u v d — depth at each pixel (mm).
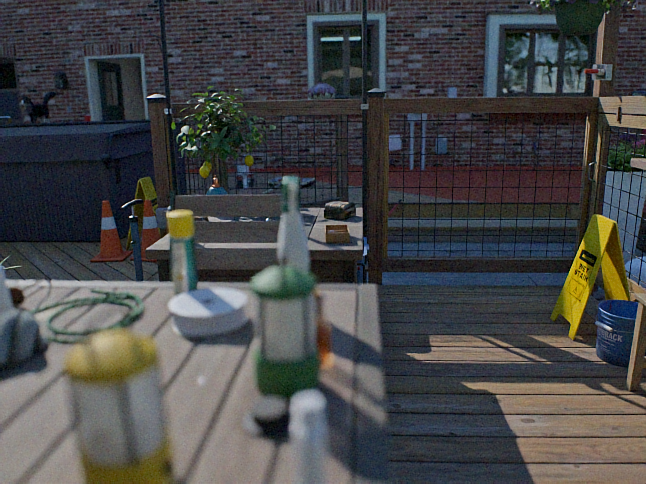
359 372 804
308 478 470
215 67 9203
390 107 3175
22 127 5484
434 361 2410
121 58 9420
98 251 4390
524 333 2674
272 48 9050
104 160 4369
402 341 2622
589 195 3209
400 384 2219
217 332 953
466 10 8653
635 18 8457
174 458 612
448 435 1866
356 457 609
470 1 8610
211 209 1729
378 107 3179
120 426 504
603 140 3052
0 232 4740
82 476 528
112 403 497
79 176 4550
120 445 509
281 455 616
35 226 4697
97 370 488
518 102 3108
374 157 3255
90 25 9187
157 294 1160
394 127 9219
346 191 5725
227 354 873
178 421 687
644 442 1775
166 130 3330
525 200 6267
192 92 9342
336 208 2519
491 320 2846
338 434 654
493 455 1747
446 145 9120
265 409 669
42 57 9388
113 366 493
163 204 3436
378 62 8990
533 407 2019
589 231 2654
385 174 3291
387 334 2705
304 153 9456
